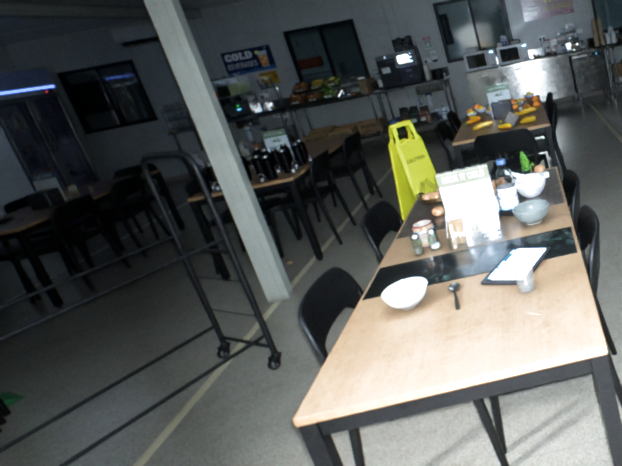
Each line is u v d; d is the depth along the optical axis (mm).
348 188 6603
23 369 3511
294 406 2596
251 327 3485
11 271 5817
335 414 1342
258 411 2611
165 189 5995
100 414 2840
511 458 2038
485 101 9088
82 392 3091
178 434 2554
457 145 4343
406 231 2503
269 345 2912
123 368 3275
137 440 2568
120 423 2728
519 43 9008
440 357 1471
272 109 8859
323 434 1363
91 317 4149
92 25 8229
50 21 7120
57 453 2586
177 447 2463
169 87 8962
